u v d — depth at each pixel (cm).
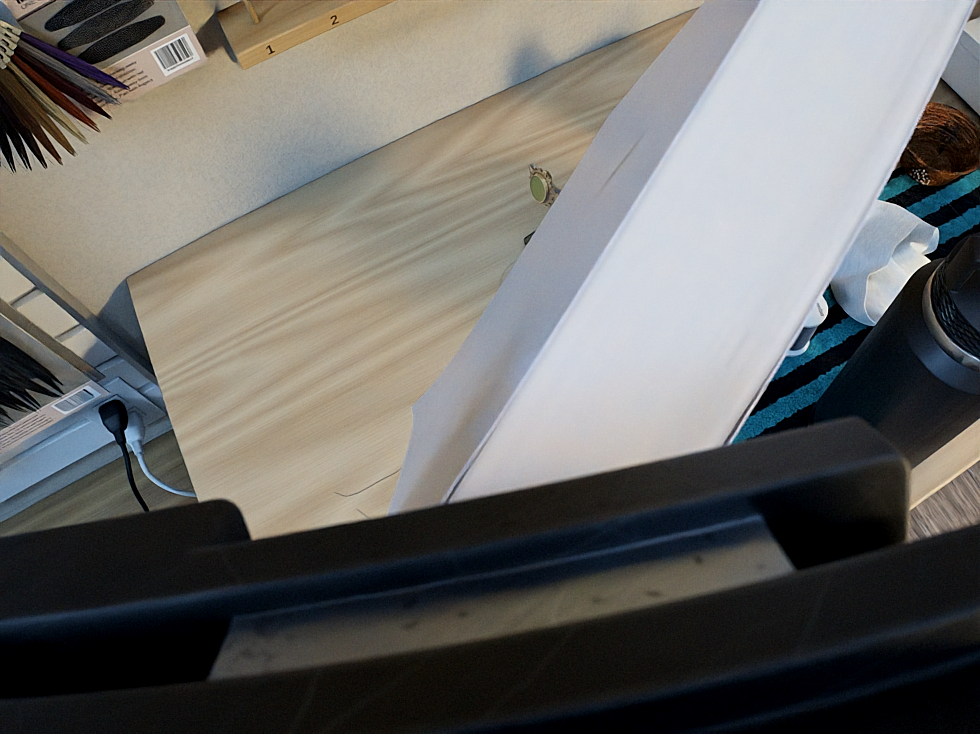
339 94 66.6
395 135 74.5
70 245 64.8
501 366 11.2
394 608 5.2
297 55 60.9
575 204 16.5
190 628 5.5
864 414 46.9
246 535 7.0
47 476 88.6
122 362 78.8
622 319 8.4
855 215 8.4
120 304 74.3
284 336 66.7
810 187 8.4
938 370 38.2
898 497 5.3
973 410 39.5
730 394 8.5
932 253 63.2
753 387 8.5
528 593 5.1
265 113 64.3
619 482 5.7
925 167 62.4
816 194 8.4
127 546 6.3
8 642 5.6
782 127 8.3
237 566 5.7
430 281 67.5
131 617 5.5
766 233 8.4
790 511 5.3
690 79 10.1
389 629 5.0
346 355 65.3
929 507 130.9
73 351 73.3
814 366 60.1
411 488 12.5
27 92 45.4
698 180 8.3
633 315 8.4
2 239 58.7
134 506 93.5
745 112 8.2
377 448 61.5
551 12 70.3
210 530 6.4
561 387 8.4
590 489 5.7
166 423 96.2
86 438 86.5
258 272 69.9
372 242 69.9
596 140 24.3
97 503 94.2
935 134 66.9
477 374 14.1
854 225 8.4
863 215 8.4
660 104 12.0
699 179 8.3
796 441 5.6
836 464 5.2
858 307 58.4
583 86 75.3
